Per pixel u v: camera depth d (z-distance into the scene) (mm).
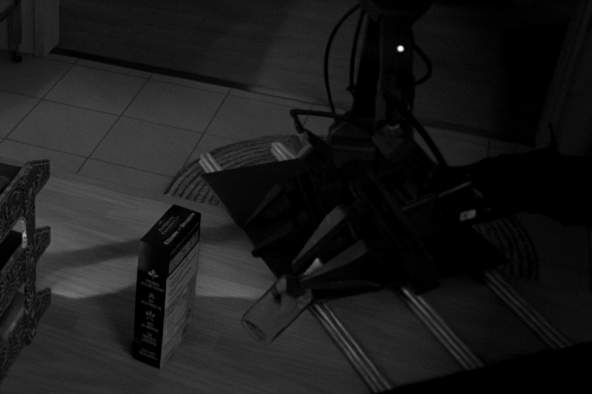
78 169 3472
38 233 1406
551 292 1573
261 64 4182
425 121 3792
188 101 3900
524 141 3678
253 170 1810
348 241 1006
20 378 1395
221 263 1622
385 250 929
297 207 1377
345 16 1576
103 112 3820
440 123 3781
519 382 1366
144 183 3405
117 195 1783
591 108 3456
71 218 1721
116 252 1642
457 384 1361
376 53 1532
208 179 1782
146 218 1725
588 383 1179
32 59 4189
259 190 1755
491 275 1573
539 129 3631
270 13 4629
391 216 992
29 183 1311
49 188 1799
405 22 1386
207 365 1422
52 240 1667
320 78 4083
